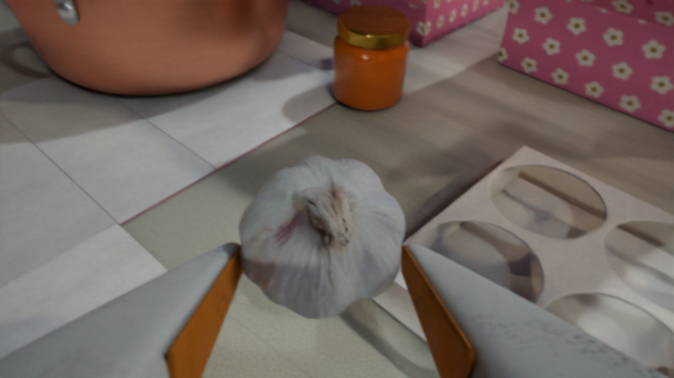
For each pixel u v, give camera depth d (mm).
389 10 403
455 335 99
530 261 292
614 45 396
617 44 394
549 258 260
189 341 99
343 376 240
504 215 321
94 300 270
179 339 93
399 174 356
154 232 312
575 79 432
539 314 104
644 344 251
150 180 346
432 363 245
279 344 253
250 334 257
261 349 251
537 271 287
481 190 300
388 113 416
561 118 411
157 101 425
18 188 339
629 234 309
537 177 354
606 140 388
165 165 359
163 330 96
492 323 100
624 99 409
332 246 136
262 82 450
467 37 529
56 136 385
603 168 362
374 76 390
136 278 281
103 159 364
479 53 501
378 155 372
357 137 390
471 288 121
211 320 119
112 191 337
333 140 387
